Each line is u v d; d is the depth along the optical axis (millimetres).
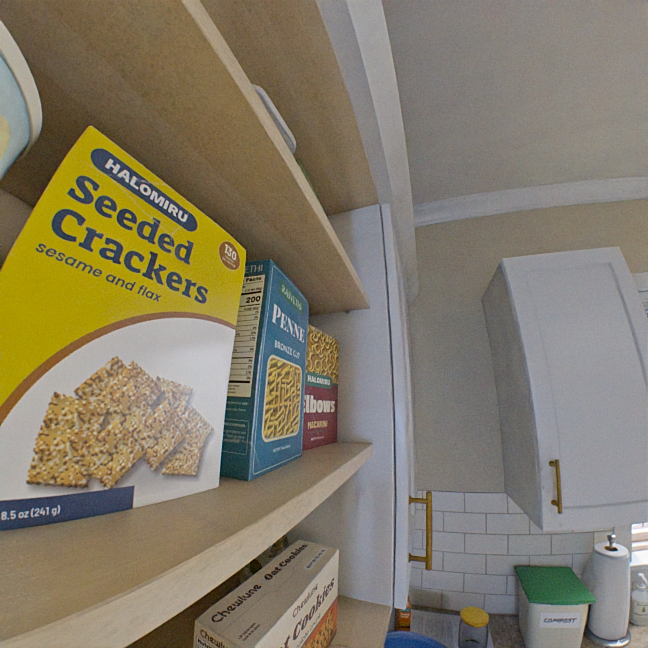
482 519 727
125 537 73
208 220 163
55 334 80
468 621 498
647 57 377
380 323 419
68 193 85
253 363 191
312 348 343
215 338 160
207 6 190
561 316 579
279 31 223
